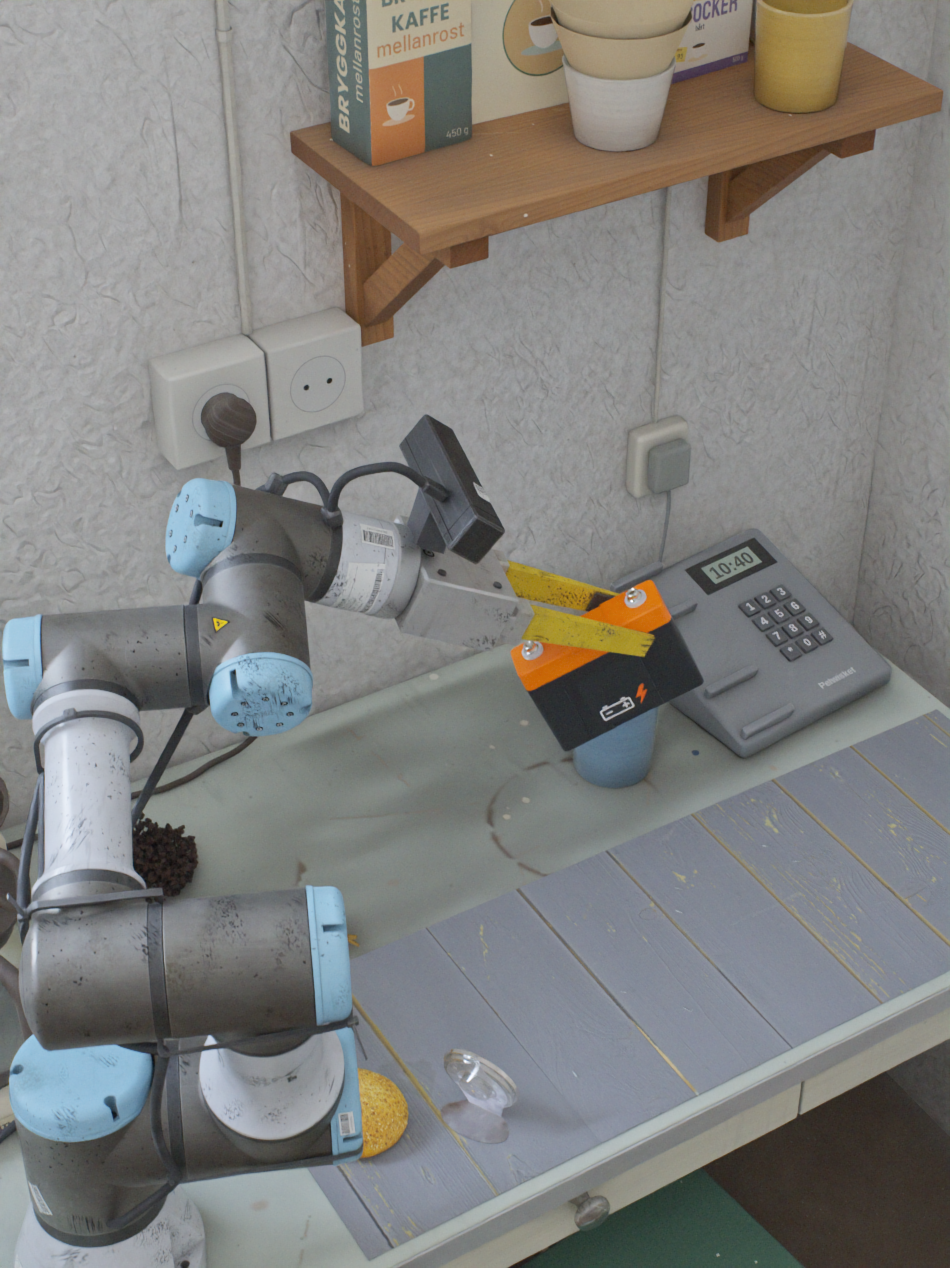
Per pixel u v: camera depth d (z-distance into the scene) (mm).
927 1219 2393
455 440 1397
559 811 1830
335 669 1937
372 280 1678
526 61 1615
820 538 2213
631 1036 1624
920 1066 2492
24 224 1535
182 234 1610
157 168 1569
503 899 1742
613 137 1573
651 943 1703
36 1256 1395
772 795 1847
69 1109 1303
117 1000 1124
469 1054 1519
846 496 2199
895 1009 1650
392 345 1774
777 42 1609
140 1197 1366
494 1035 1624
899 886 1757
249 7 1540
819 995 1659
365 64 1514
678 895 1747
